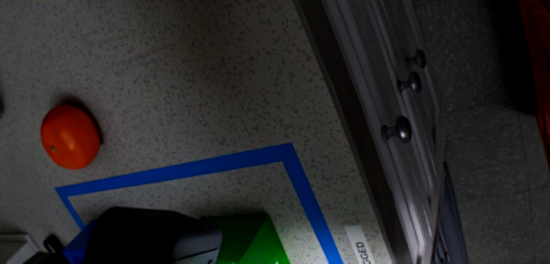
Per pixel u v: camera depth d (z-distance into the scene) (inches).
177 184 13.43
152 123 12.56
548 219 46.81
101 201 15.55
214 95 11.24
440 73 44.14
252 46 10.15
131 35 11.29
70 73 12.90
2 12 12.86
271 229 12.53
